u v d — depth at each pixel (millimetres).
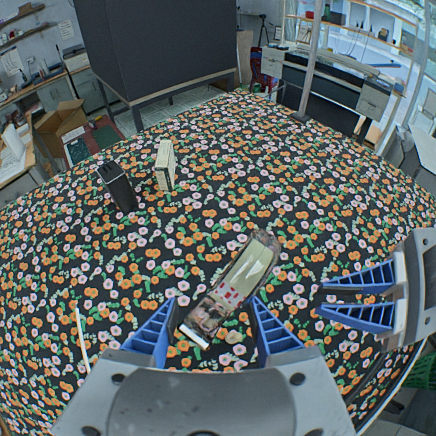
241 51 2761
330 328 254
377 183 472
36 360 222
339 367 187
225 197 507
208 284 358
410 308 62
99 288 360
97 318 314
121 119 2749
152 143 701
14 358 205
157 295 348
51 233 461
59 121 2542
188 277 372
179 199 516
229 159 607
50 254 416
